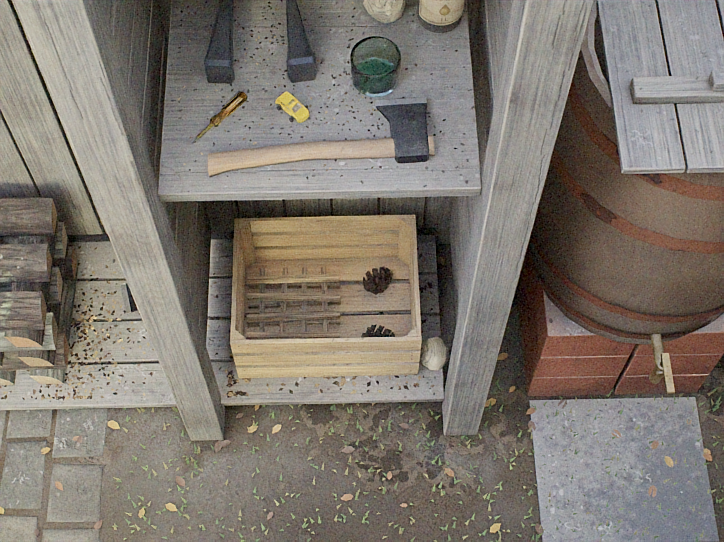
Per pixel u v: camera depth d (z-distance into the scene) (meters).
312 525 2.627
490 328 2.181
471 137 1.887
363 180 1.850
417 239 2.867
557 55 1.446
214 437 2.702
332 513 2.639
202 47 1.975
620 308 2.223
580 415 2.741
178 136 1.891
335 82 1.939
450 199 2.727
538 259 2.374
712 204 1.879
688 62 1.867
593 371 2.633
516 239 1.871
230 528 2.624
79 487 2.667
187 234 2.401
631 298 2.176
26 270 2.493
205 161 1.868
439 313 2.872
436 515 2.629
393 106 1.899
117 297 2.796
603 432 2.721
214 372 2.705
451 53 1.966
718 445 2.710
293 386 2.688
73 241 2.972
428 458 2.699
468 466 2.689
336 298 2.726
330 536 2.615
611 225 2.009
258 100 1.923
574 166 2.001
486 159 1.776
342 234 2.724
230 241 2.867
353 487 2.667
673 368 2.626
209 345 2.736
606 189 1.958
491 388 2.779
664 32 1.897
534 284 2.616
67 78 1.469
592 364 2.596
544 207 2.173
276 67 1.955
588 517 2.628
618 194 1.947
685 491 2.654
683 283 2.080
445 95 1.926
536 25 1.393
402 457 2.700
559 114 1.560
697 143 1.793
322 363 2.625
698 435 2.713
